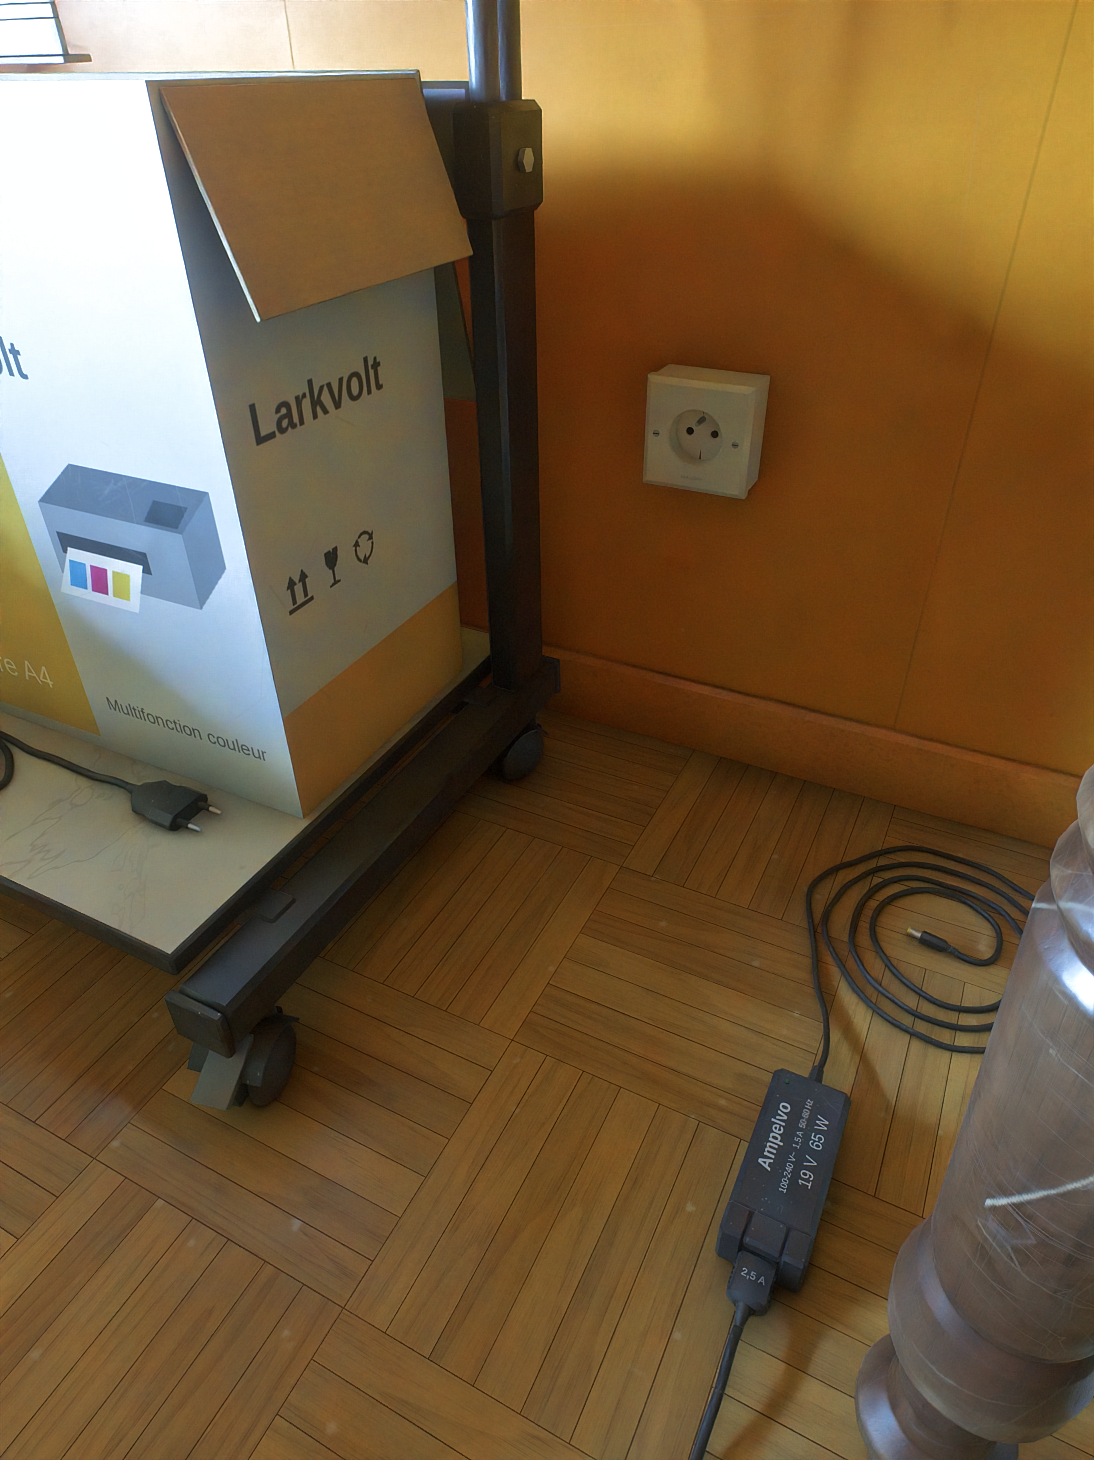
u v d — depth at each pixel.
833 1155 0.519
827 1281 0.492
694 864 0.747
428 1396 0.451
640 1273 0.496
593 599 0.843
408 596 0.670
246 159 0.430
